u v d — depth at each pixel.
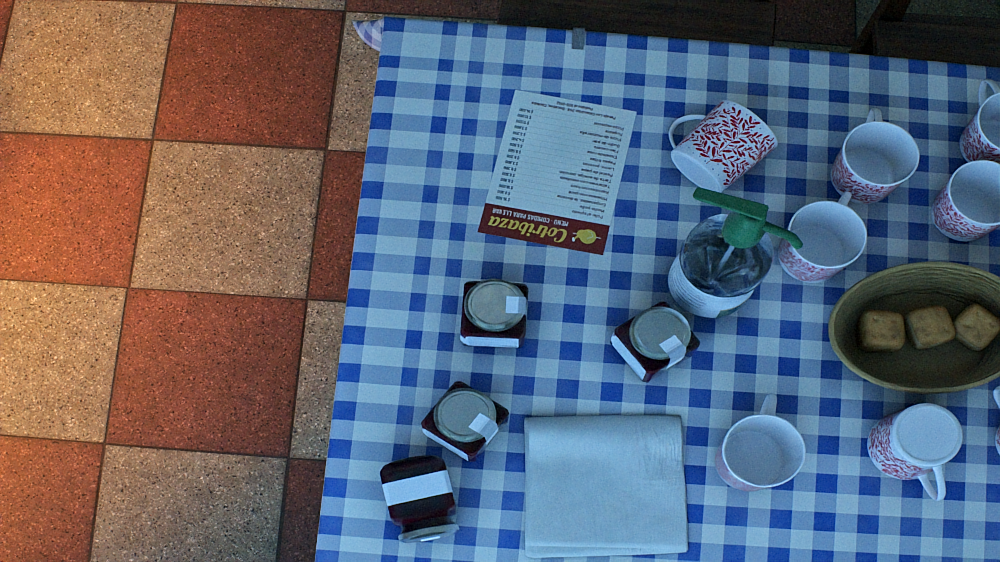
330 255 2.593
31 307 2.557
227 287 2.574
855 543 1.724
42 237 2.594
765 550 1.720
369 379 1.770
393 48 1.890
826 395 1.774
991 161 1.761
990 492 1.743
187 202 2.616
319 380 2.531
